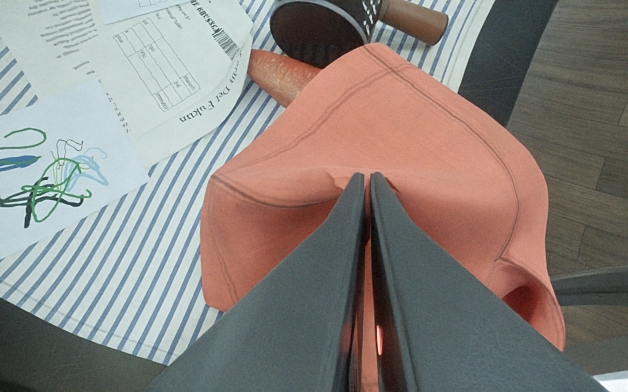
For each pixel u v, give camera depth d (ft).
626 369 0.491
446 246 0.410
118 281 0.599
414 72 0.572
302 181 0.335
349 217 0.214
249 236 0.471
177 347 0.551
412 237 0.188
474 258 0.447
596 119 3.877
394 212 0.216
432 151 0.471
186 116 0.710
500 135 0.521
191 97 0.724
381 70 0.557
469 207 0.360
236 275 0.513
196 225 0.624
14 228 0.650
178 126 0.704
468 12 0.739
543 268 0.514
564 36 4.298
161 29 0.798
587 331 3.168
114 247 0.623
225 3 0.810
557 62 4.182
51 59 0.792
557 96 4.023
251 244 0.482
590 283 1.556
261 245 0.486
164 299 0.580
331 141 0.526
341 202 0.235
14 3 0.848
